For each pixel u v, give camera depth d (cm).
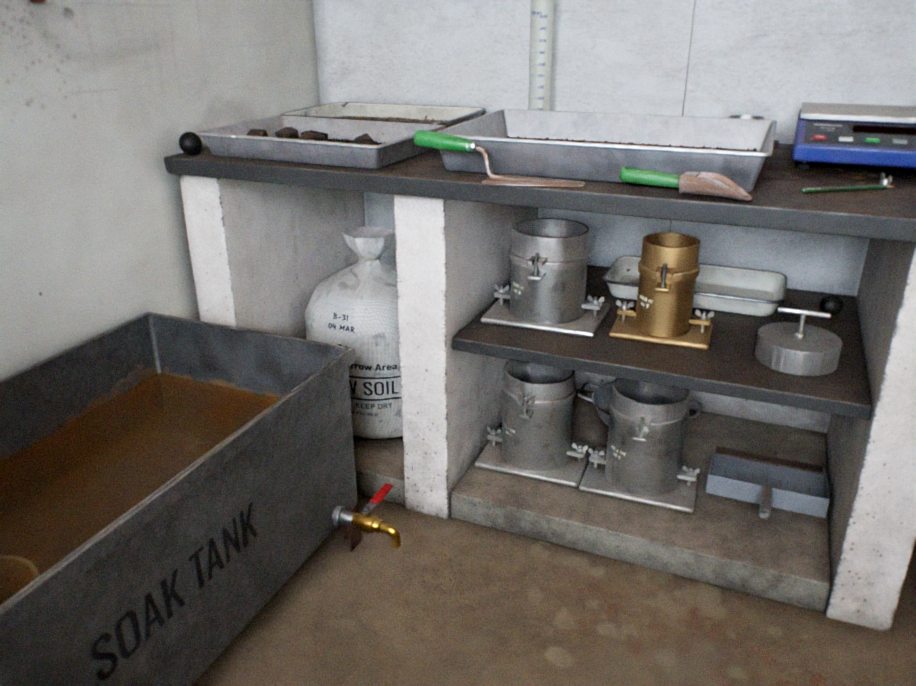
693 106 179.3
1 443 138.4
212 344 162.7
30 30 133.2
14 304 138.3
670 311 153.0
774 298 177.7
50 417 147.3
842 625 143.6
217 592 121.5
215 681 132.6
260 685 131.7
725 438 192.6
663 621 144.9
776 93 171.5
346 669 134.8
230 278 173.1
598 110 188.2
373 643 140.3
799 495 162.6
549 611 147.4
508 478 176.8
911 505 131.0
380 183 144.6
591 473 176.3
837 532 148.1
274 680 132.7
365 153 146.9
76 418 153.0
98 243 153.5
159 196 166.7
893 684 131.1
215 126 179.5
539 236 170.3
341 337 181.1
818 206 119.0
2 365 138.0
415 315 156.8
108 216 154.8
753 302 166.7
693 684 131.3
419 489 173.7
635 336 156.2
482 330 162.2
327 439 146.5
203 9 170.3
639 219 194.1
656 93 181.5
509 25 189.1
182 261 176.2
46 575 89.6
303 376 155.9
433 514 174.9
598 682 131.9
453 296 156.4
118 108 153.0
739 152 124.3
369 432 188.9
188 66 168.7
